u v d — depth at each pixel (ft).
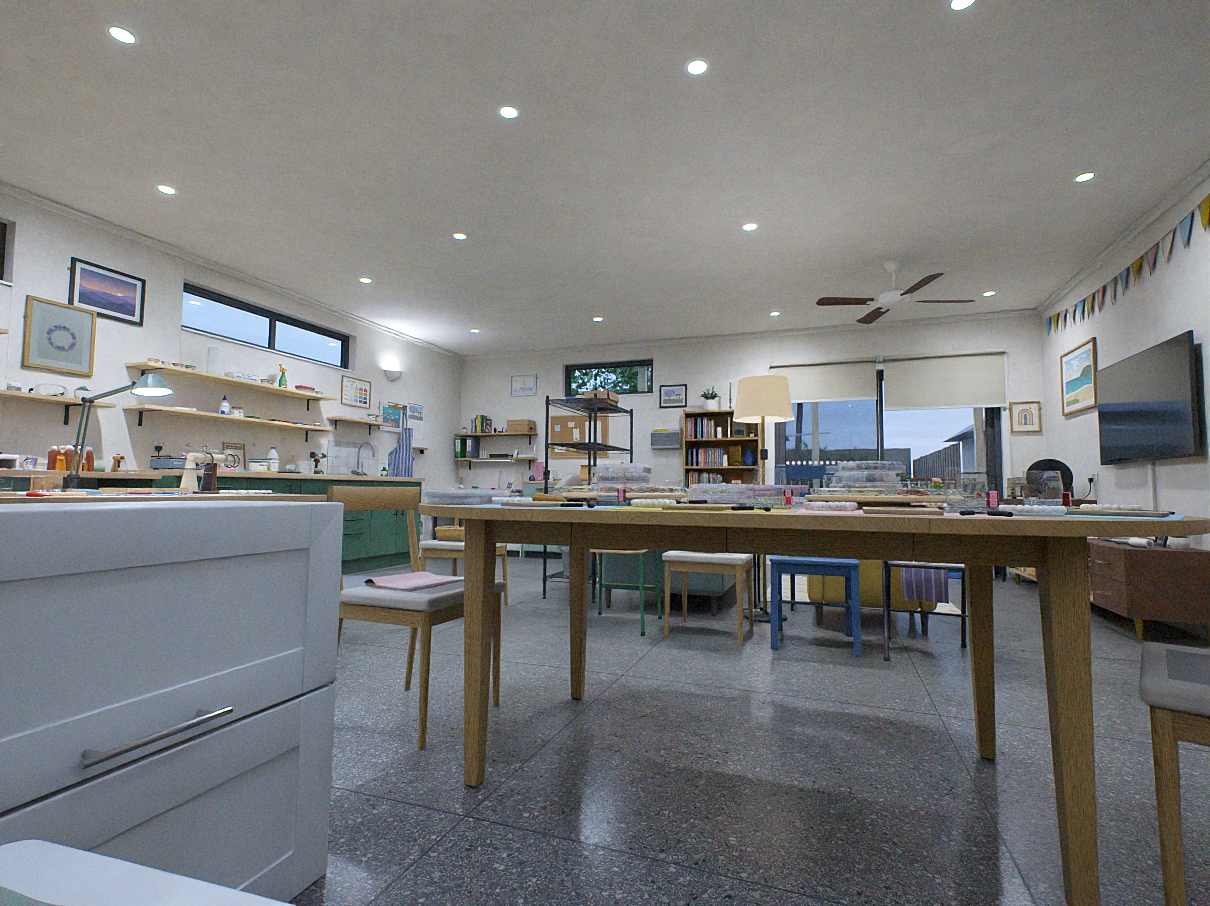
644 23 7.721
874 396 20.847
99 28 8.000
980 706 6.025
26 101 9.542
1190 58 8.394
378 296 18.662
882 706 7.425
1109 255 14.700
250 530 3.601
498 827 4.688
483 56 8.328
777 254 15.076
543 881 4.056
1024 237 14.062
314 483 16.711
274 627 3.774
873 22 7.702
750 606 11.497
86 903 1.651
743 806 5.033
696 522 4.042
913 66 8.481
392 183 11.776
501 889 3.975
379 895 3.915
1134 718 7.213
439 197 12.307
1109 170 11.200
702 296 18.340
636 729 6.605
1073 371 16.909
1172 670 3.933
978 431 25.278
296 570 3.934
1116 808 5.144
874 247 14.628
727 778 5.513
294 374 18.464
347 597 6.549
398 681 8.188
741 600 10.294
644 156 10.728
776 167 11.065
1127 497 14.120
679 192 11.998
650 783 5.401
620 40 8.008
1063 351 17.691
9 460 11.664
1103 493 15.313
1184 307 11.841
